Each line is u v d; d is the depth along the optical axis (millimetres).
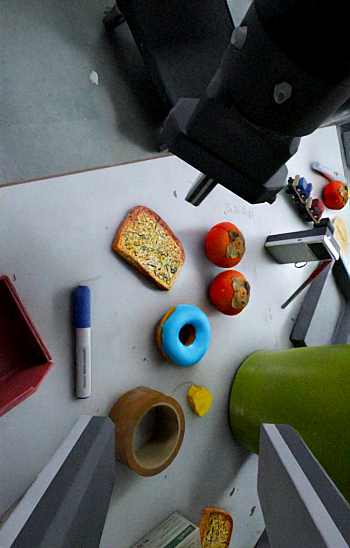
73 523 54
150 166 494
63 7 1227
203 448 552
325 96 201
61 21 1220
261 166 272
